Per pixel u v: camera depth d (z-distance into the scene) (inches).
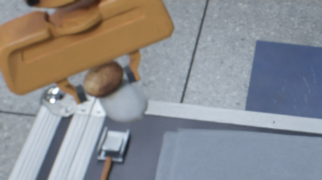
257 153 41.08
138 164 40.43
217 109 43.90
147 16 33.53
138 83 81.44
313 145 41.93
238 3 93.34
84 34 32.78
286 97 81.85
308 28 91.23
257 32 89.69
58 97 43.00
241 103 80.87
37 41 31.52
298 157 41.18
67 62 33.01
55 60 32.72
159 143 41.64
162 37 34.43
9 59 31.56
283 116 44.04
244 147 41.29
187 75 83.16
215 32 88.89
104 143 40.48
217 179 39.56
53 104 42.78
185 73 83.32
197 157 40.44
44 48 32.31
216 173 39.83
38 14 32.52
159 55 85.00
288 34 90.02
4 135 74.29
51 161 39.96
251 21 91.06
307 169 40.66
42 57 32.39
